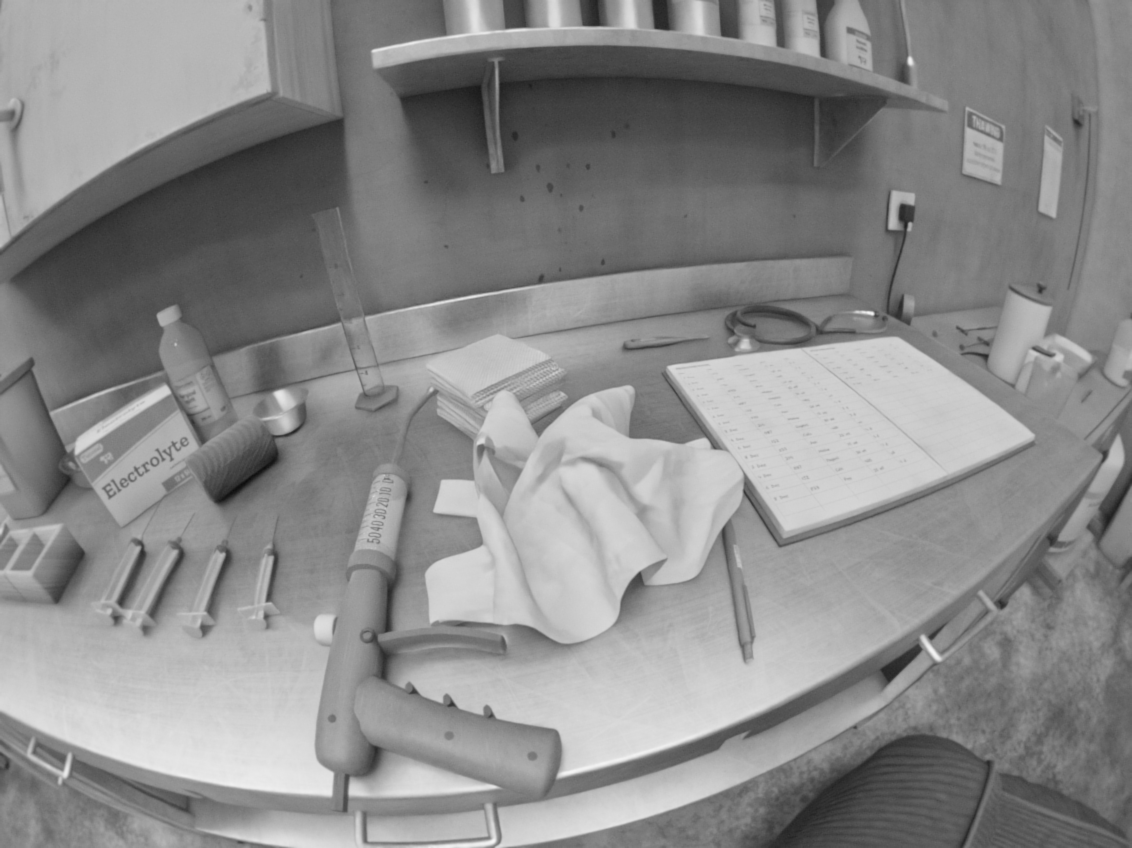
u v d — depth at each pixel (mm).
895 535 291
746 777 621
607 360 591
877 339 565
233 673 227
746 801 699
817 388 464
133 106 212
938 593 236
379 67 310
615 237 647
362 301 609
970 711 689
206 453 371
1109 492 974
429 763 178
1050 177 740
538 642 261
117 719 165
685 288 699
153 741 163
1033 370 522
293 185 497
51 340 451
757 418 426
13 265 293
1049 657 686
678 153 596
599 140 565
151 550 324
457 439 463
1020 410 397
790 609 258
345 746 172
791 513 315
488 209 586
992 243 822
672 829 673
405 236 577
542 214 606
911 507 311
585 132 556
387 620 277
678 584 290
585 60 405
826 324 651
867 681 729
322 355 618
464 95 495
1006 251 850
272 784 164
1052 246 896
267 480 421
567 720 214
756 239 695
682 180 619
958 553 259
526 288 644
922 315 882
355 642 228
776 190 654
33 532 263
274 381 617
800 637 238
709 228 669
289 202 507
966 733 643
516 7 441
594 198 610
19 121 143
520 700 227
